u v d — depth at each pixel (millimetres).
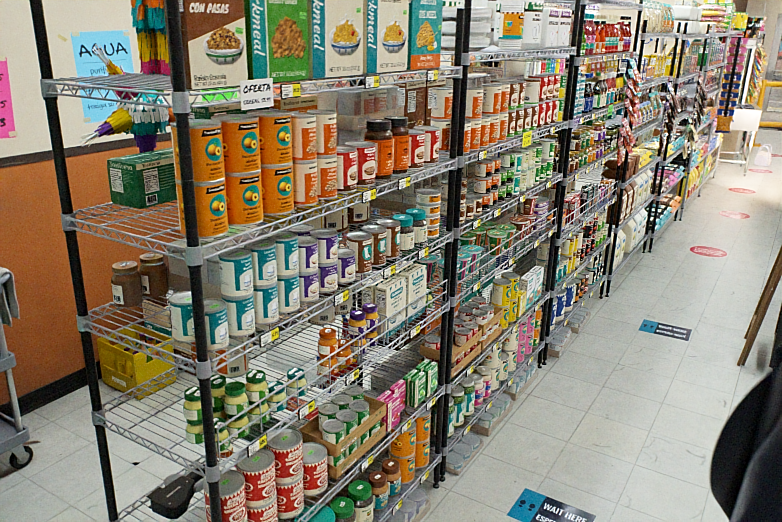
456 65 2206
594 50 3517
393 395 2327
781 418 1148
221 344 1504
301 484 1901
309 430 2151
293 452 1836
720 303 4715
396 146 2015
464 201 2476
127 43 3332
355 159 1814
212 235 1420
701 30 5747
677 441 3129
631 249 5229
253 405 1628
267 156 1545
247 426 1624
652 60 4825
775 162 9802
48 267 3206
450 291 2533
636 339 4146
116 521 1880
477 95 2404
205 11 1283
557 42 3026
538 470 2906
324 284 1828
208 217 1403
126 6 3289
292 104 1985
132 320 3695
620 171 4552
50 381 3335
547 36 2874
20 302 3120
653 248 5867
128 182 1616
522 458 2984
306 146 1631
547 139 3270
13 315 2732
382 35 1810
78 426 3156
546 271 3689
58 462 2899
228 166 1458
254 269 1587
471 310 2969
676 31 5143
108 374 3471
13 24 2850
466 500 2714
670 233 6306
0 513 2595
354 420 2103
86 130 3236
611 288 4949
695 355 3957
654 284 5042
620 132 4223
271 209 1589
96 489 2737
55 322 3295
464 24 2209
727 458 1357
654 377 3699
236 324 1556
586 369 3771
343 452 2085
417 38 1967
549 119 3103
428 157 2197
